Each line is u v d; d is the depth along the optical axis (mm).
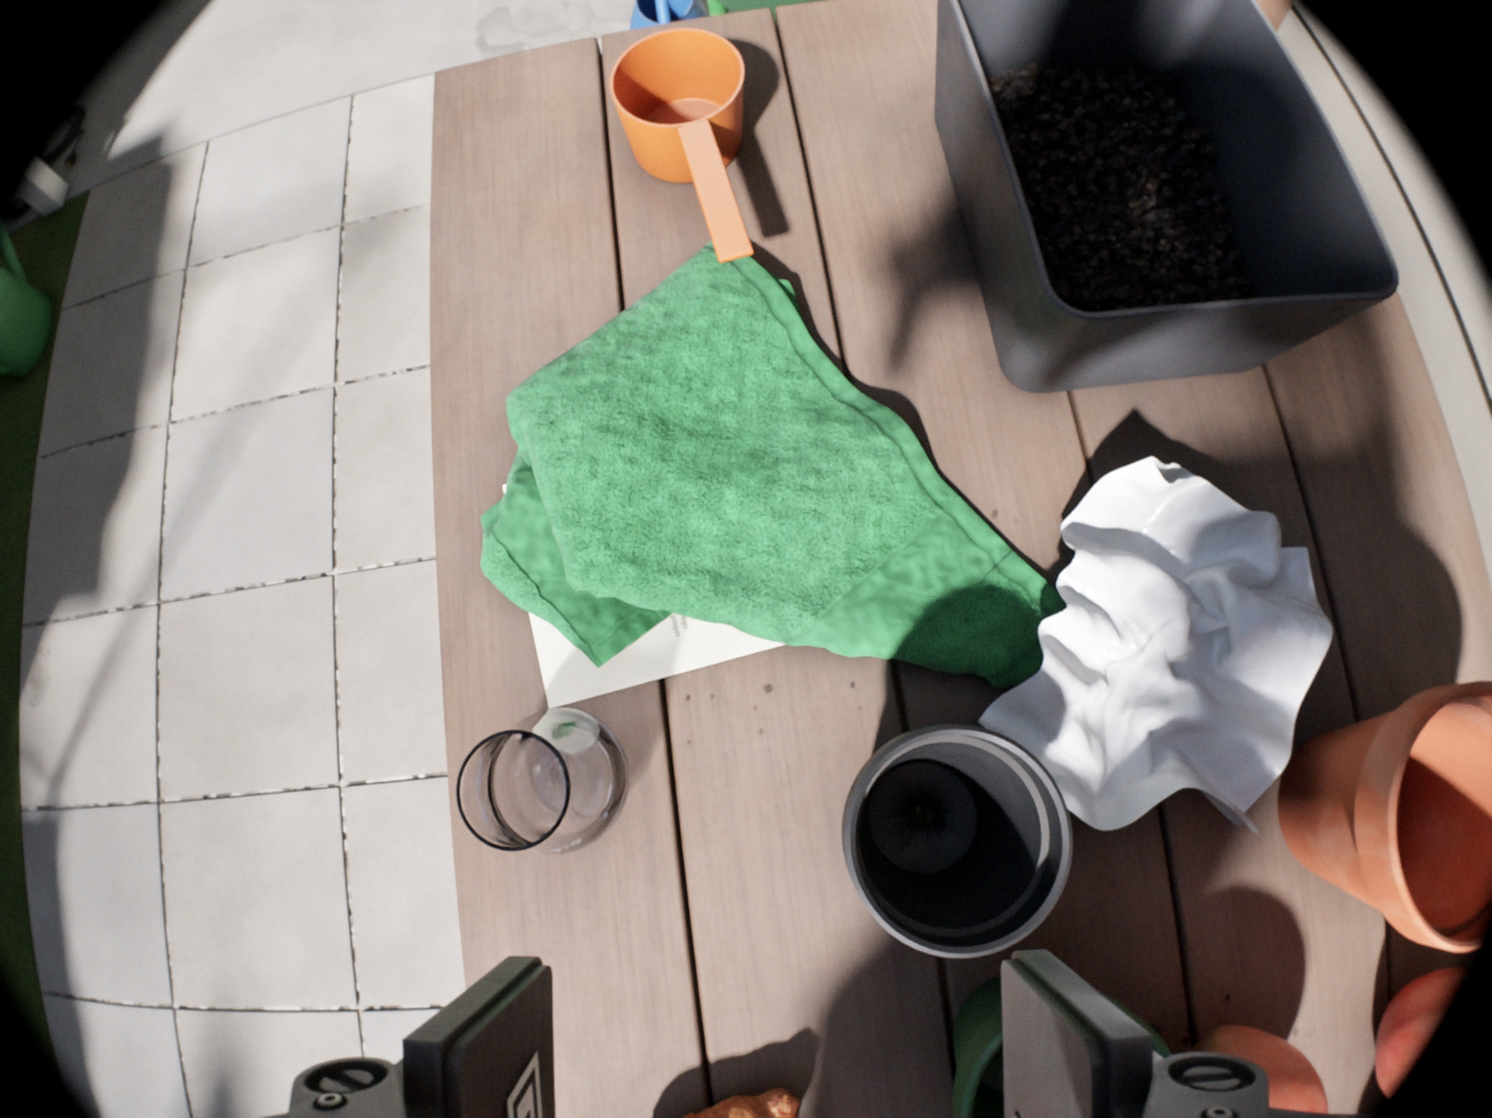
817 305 398
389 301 1411
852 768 352
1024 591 355
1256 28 313
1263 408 369
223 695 1286
